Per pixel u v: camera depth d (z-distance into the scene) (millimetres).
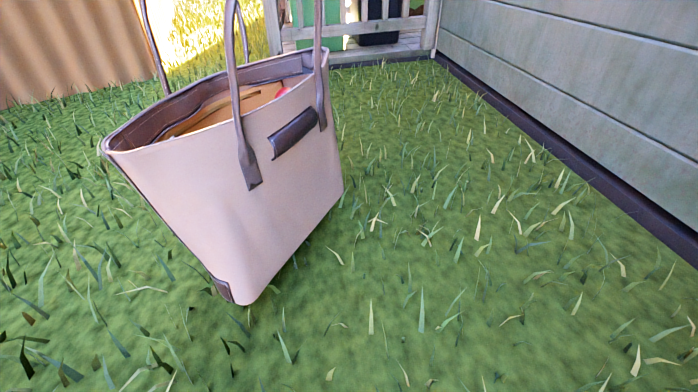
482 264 495
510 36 924
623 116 605
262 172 415
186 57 1818
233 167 381
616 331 422
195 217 376
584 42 678
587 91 680
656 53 539
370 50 1522
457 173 733
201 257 418
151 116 416
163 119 439
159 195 353
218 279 426
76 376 423
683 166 512
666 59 524
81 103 1305
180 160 344
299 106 456
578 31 691
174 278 548
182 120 470
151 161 332
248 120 379
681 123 510
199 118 507
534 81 840
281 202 460
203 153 353
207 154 356
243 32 541
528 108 872
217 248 398
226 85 539
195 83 485
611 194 642
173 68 1625
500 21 966
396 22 1396
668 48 520
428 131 925
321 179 549
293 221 496
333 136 569
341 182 616
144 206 716
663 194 546
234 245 404
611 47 618
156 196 353
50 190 757
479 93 1120
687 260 516
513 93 932
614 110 622
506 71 957
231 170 380
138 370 398
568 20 717
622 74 601
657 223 558
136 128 390
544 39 792
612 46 616
